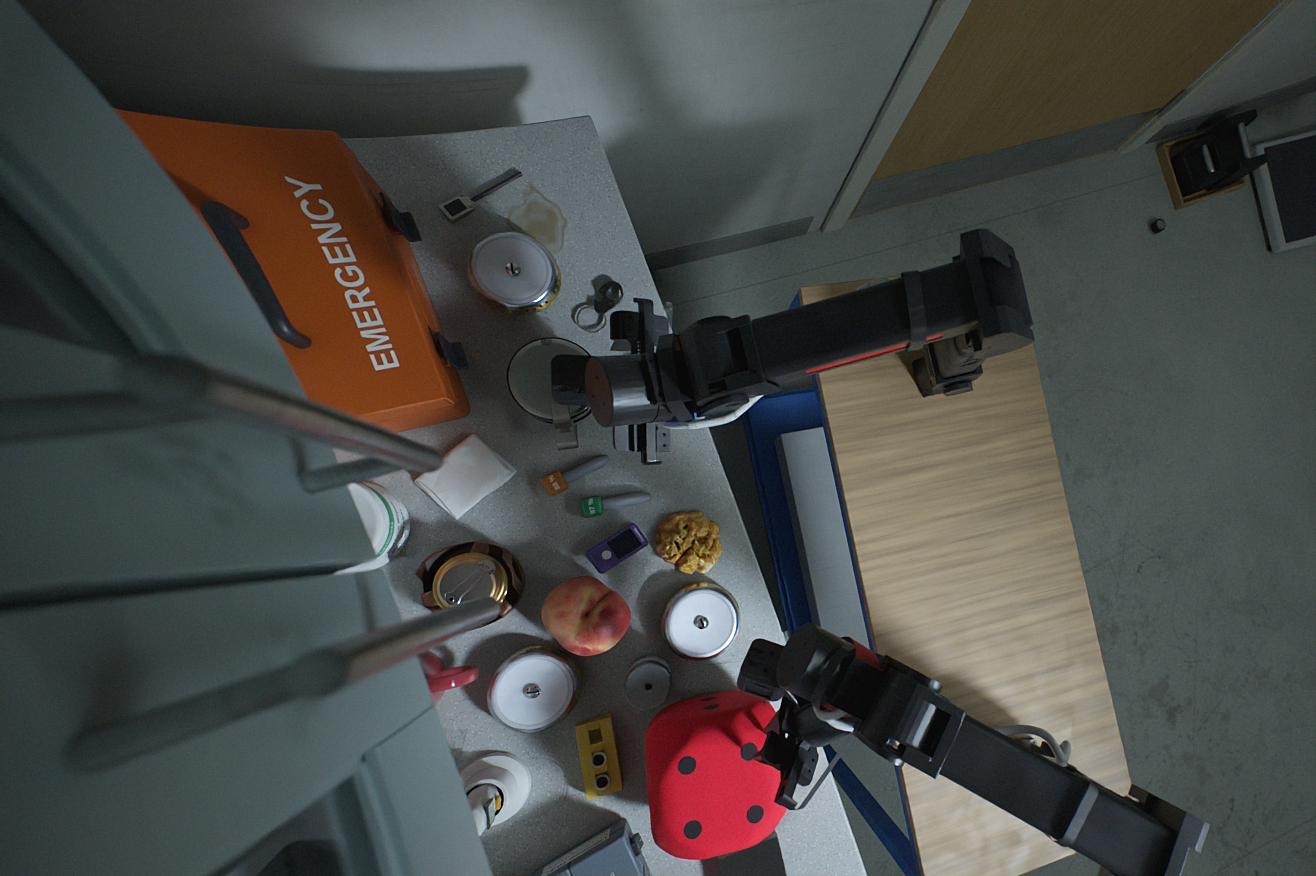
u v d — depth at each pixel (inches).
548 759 34.61
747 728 31.63
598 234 36.90
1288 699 89.83
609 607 33.01
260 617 9.89
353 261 29.94
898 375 39.90
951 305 22.89
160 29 35.15
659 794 30.52
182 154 29.11
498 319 35.34
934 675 39.25
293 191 29.69
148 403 7.64
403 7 34.80
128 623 8.27
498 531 34.68
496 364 35.17
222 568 9.67
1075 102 69.77
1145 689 84.55
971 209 82.67
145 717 7.55
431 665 32.20
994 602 40.55
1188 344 89.63
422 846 11.88
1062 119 72.64
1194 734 85.90
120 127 13.54
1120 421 86.24
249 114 39.17
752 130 53.01
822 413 39.62
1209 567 88.19
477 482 34.10
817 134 57.02
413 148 34.98
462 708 33.80
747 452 73.60
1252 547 90.10
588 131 37.14
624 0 37.29
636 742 35.72
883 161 66.65
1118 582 84.62
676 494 37.02
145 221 12.31
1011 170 81.61
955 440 40.59
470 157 35.57
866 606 38.63
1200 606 87.44
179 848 7.98
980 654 40.08
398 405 29.93
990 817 39.56
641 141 49.49
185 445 10.10
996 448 41.26
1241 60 76.42
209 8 34.31
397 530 32.06
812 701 24.94
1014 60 57.30
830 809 38.12
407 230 32.94
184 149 29.14
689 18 39.82
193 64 36.56
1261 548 90.45
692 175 56.44
